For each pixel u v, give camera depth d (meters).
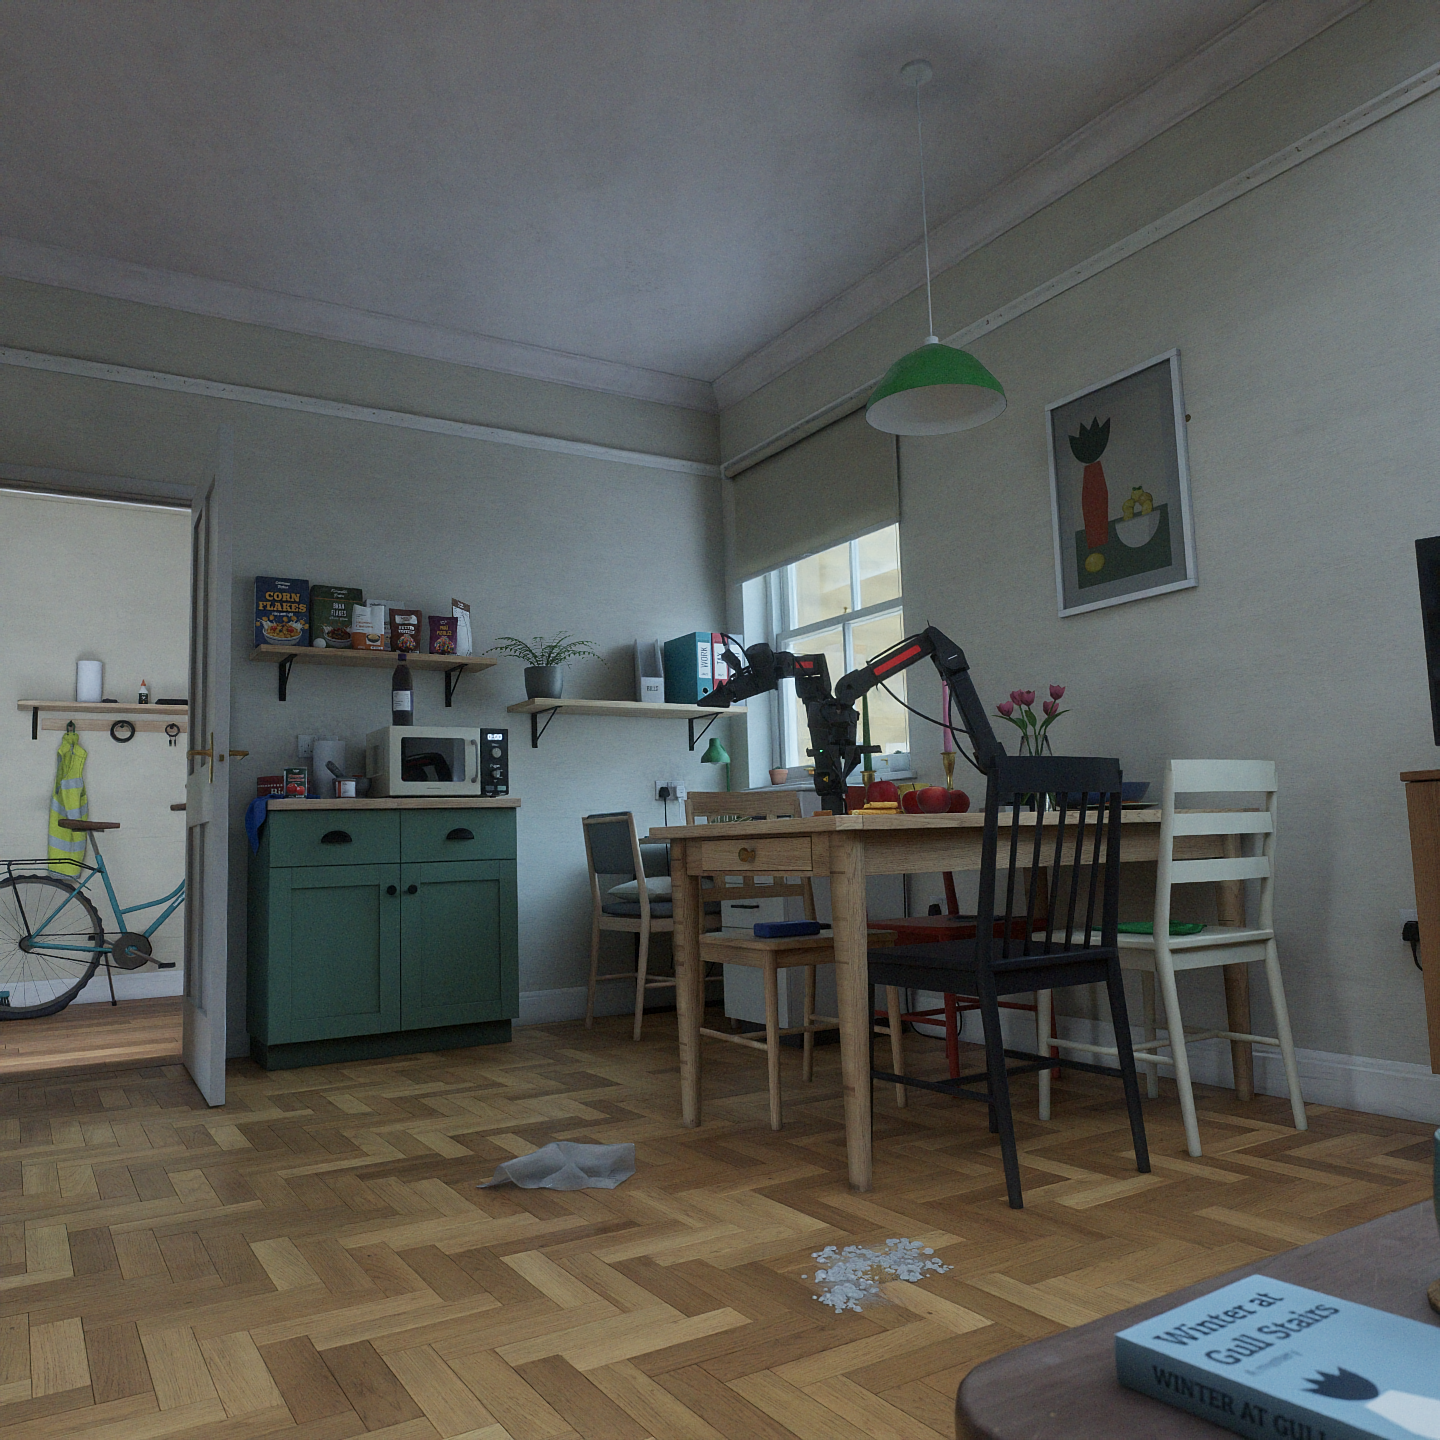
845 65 3.227
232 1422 1.439
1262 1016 3.064
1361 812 2.855
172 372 4.274
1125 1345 0.579
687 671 5.048
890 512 4.411
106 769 6.084
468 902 4.213
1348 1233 0.785
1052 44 3.166
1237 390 3.181
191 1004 3.804
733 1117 2.986
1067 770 2.346
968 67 3.251
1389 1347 0.559
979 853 2.585
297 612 4.336
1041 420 3.792
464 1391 1.506
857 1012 2.348
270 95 3.271
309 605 4.443
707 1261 1.954
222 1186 2.495
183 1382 1.555
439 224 3.977
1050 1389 0.579
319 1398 1.498
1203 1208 2.139
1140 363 3.435
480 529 4.843
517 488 4.951
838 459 4.705
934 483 4.228
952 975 2.336
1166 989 2.550
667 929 4.348
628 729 5.105
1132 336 3.489
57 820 5.859
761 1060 3.763
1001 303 3.963
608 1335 1.667
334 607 4.418
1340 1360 0.547
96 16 2.937
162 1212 2.320
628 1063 3.786
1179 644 3.318
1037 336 3.817
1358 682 2.871
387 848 4.074
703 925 3.219
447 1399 1.485
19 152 3.487
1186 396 3.321
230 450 3.504
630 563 5.201
